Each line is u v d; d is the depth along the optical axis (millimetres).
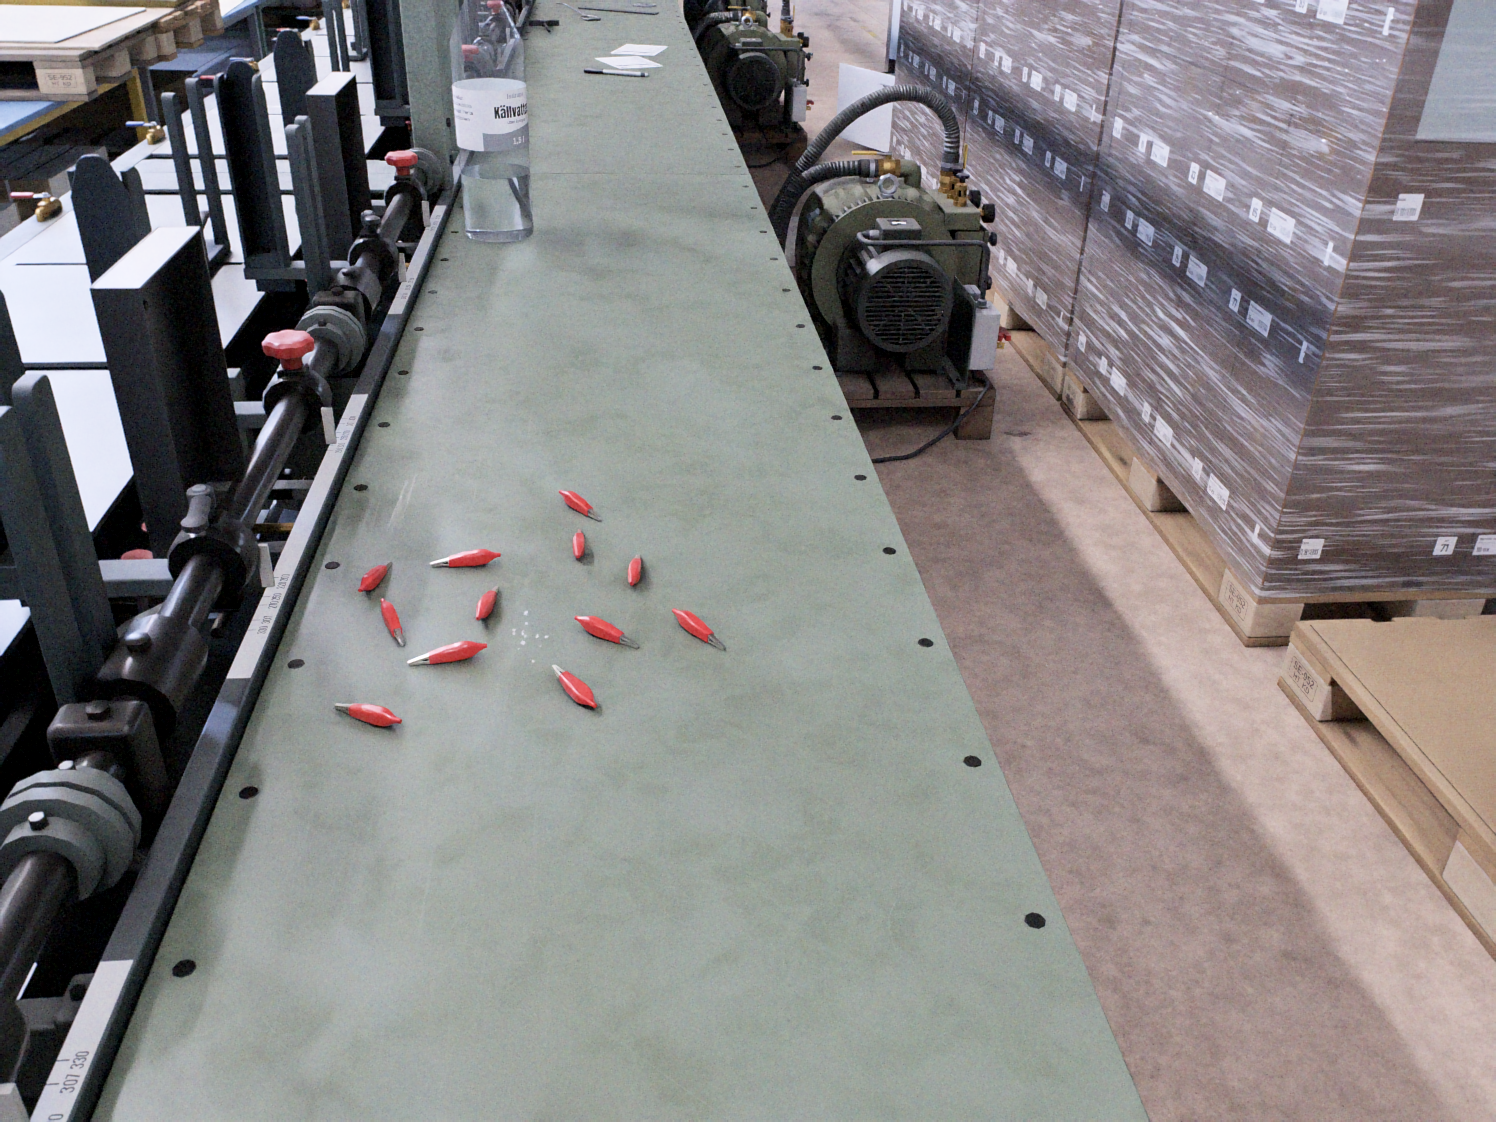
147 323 799
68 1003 720
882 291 3131
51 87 4064
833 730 750
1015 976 592
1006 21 3881
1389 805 2048
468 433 1102
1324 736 2213
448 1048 548
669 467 1054
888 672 804
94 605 689
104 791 586
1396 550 2390
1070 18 3338
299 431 996
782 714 763
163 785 661
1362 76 2048
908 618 860
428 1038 553
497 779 704
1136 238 2954
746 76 5833
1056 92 3473
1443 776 1924
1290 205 2278
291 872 637
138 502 1274
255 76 1280
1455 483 2339
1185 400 2726
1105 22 3127
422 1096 527
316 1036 552
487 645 818
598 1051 549
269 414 1029
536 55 2920
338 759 715
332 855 649
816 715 763
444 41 1911
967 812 691
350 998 570
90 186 925
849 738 744
